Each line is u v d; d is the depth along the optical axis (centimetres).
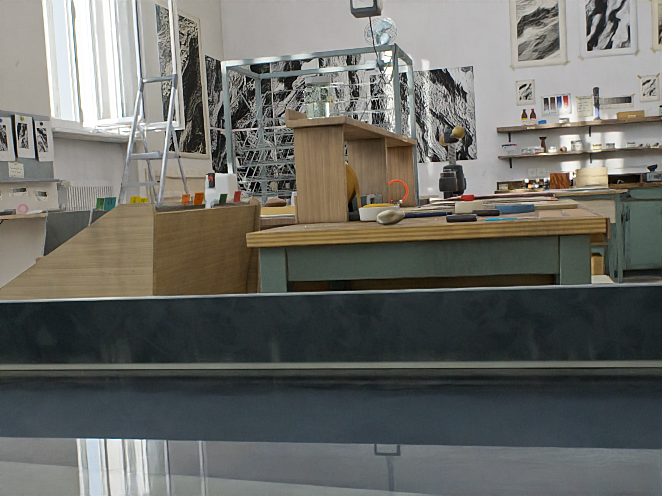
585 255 165.3
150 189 727.4
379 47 415.7
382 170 274.2
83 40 708.3
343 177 212.1
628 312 59.5
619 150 814.9
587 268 165.4
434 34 869.1
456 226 169.0
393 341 63.8
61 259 202.9
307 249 180.0
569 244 165.9
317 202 214.2
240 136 928.3
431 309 62.9
